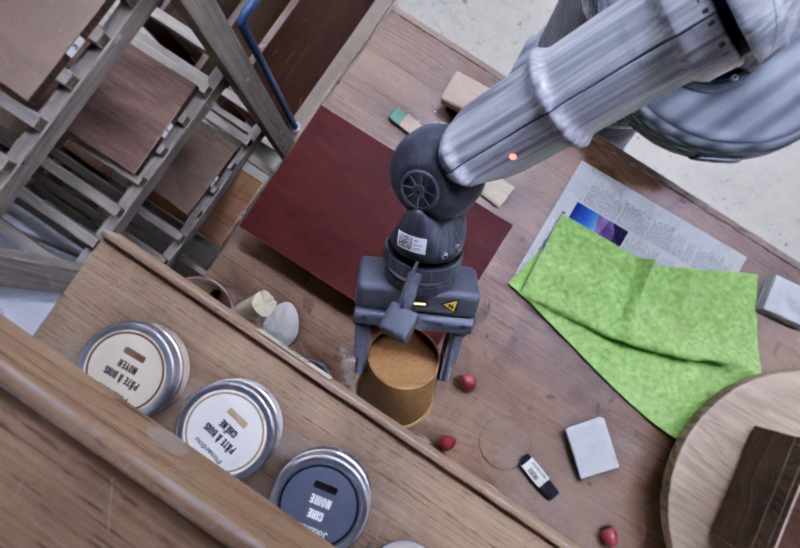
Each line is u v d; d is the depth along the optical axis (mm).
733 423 762
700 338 830
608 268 844
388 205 803
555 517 819
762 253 854
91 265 460
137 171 895
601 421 812
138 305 457
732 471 757
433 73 880
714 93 712
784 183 1741
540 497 822
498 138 366
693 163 1747
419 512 442
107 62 688
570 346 841
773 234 1727
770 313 833
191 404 416
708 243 853
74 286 458
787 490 651
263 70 1254
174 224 1425
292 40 1432
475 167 385
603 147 869
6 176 658
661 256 851
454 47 884
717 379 831
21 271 728
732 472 757
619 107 331
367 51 883
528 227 858
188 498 145
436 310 493
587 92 327
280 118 1171
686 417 818
